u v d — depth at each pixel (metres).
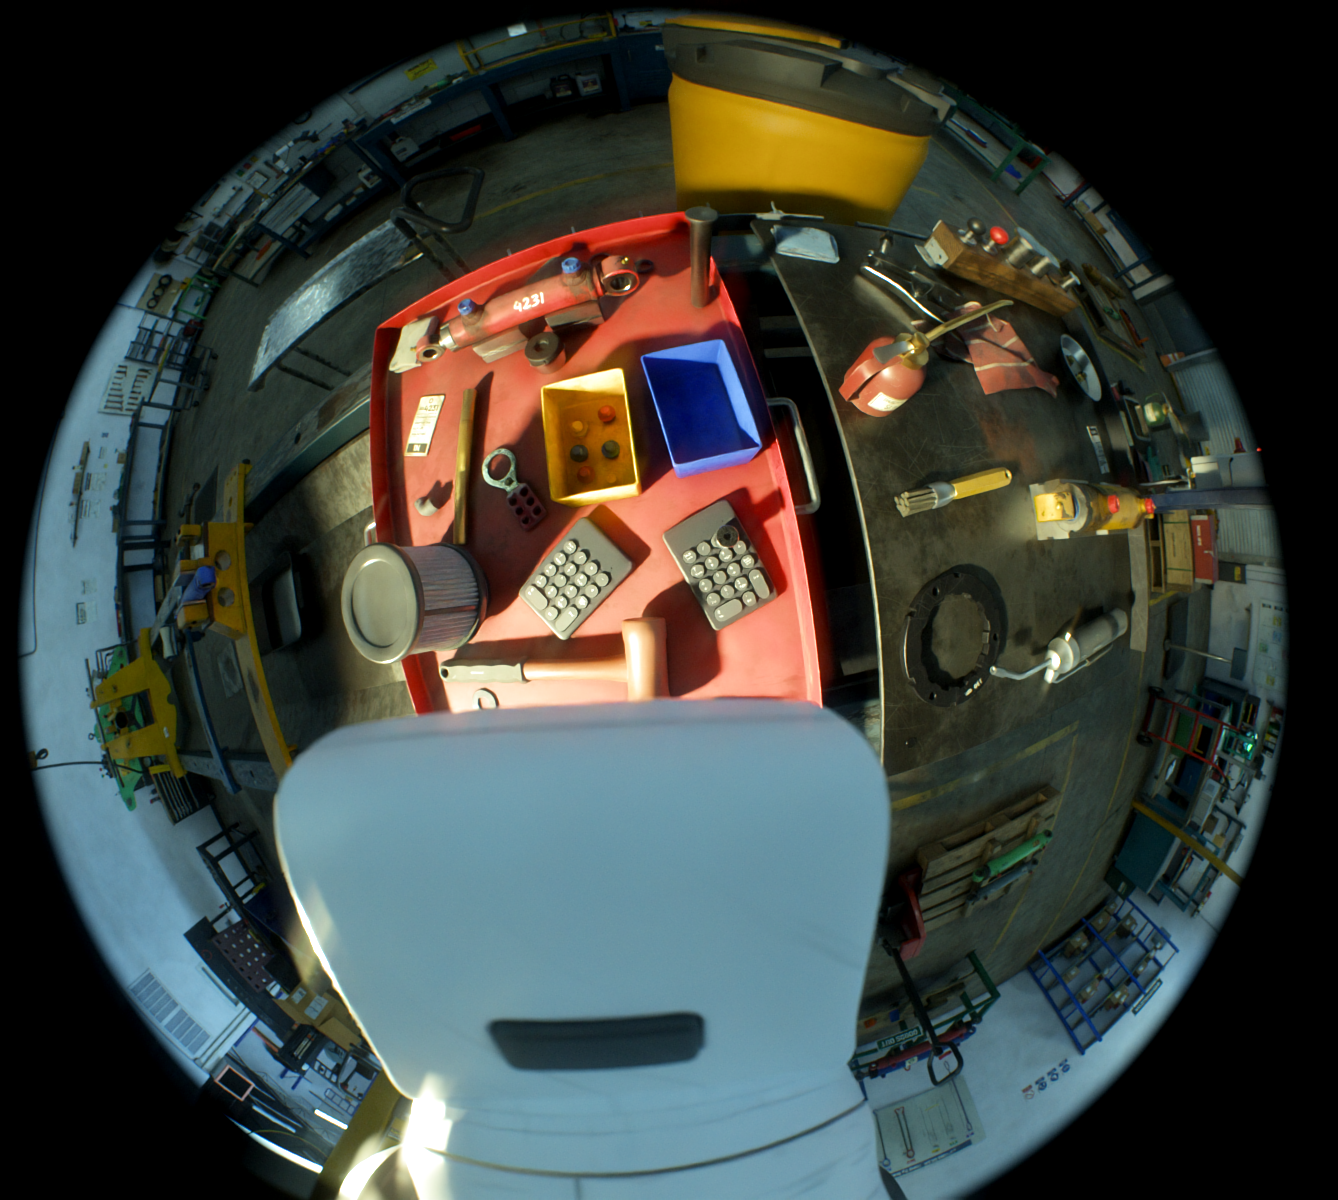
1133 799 1.276
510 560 0.446
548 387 0.347
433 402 0.412
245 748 0.724
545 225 1.096
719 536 0.371
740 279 0.364
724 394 0.381
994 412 0.329
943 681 0.412
